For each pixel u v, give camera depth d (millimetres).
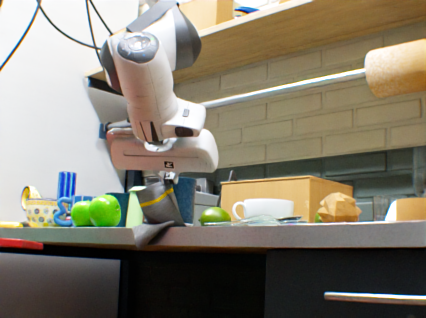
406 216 884
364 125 1605
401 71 1292
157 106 960
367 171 1576
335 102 1683
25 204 1550
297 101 1784
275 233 883
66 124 2105
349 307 820
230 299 1856
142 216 1382
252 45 1767
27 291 1927
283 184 1273
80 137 2146
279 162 1805
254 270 1810
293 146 1770
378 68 1331
